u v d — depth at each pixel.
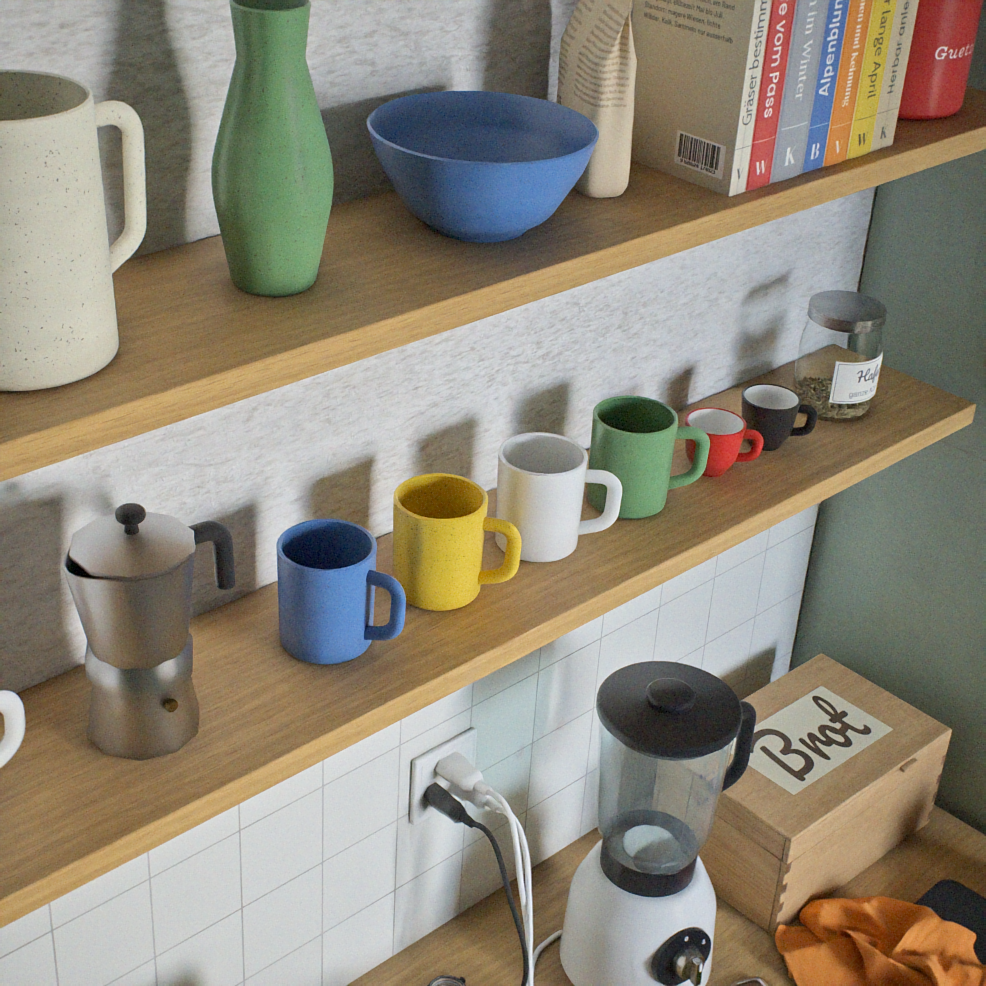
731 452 1.646
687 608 1.971
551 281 1.247
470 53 1.370
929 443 1.805
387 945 1.815
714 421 1.684
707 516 1.601
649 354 1.720
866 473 1.731
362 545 1.370
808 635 2.193
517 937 1.866
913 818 2.032
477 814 1.834
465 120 1.347
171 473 1.329
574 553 1.529
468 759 1.762
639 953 1.724
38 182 0.960
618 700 1.655
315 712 1.304
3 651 1.283
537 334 1.579
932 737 1.982
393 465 1.512
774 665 2.190
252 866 1.594
